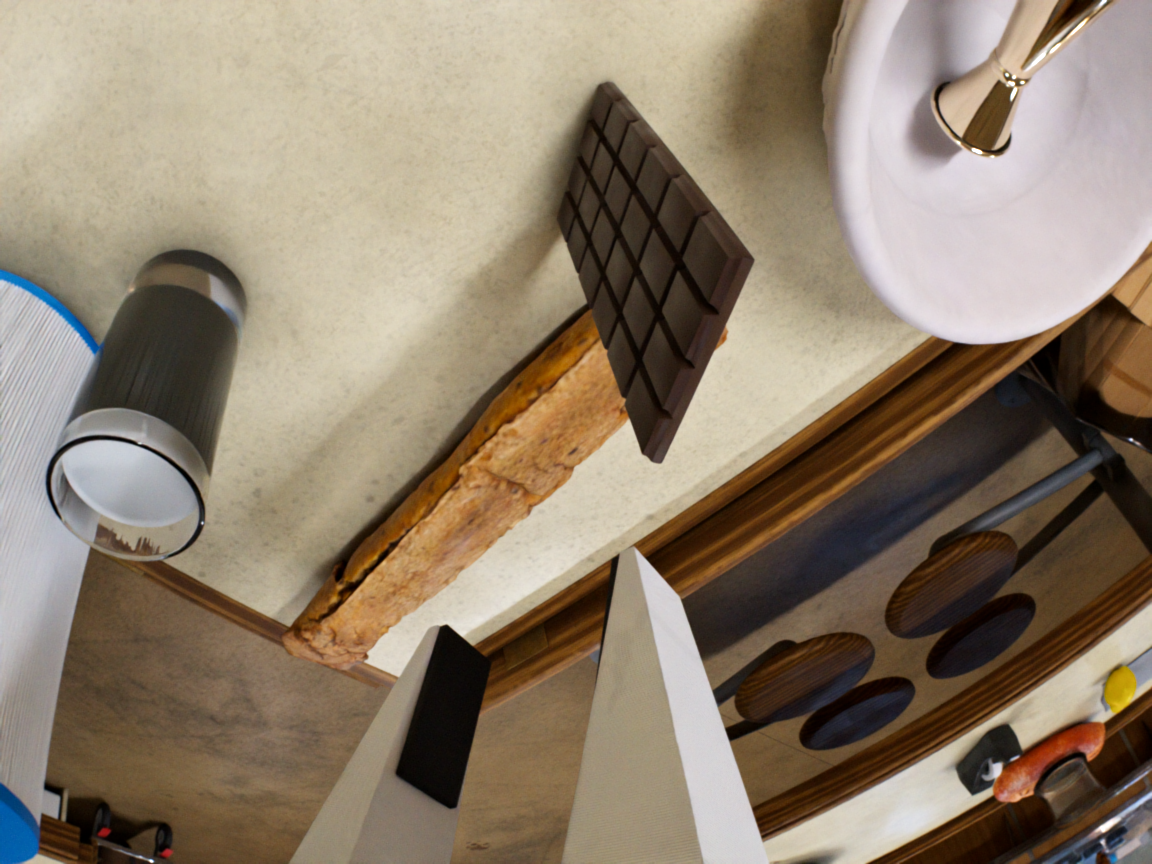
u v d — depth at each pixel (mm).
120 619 1561
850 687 1481
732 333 410
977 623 1459
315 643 440
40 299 270
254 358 357
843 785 1078
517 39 285
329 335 359
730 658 2185
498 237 345
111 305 317
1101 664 1035
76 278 302
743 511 498
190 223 303
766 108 325
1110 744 2503
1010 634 1554
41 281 297
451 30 276
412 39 275
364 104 289
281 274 331
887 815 1256
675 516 502
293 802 2352
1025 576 2366
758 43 303
